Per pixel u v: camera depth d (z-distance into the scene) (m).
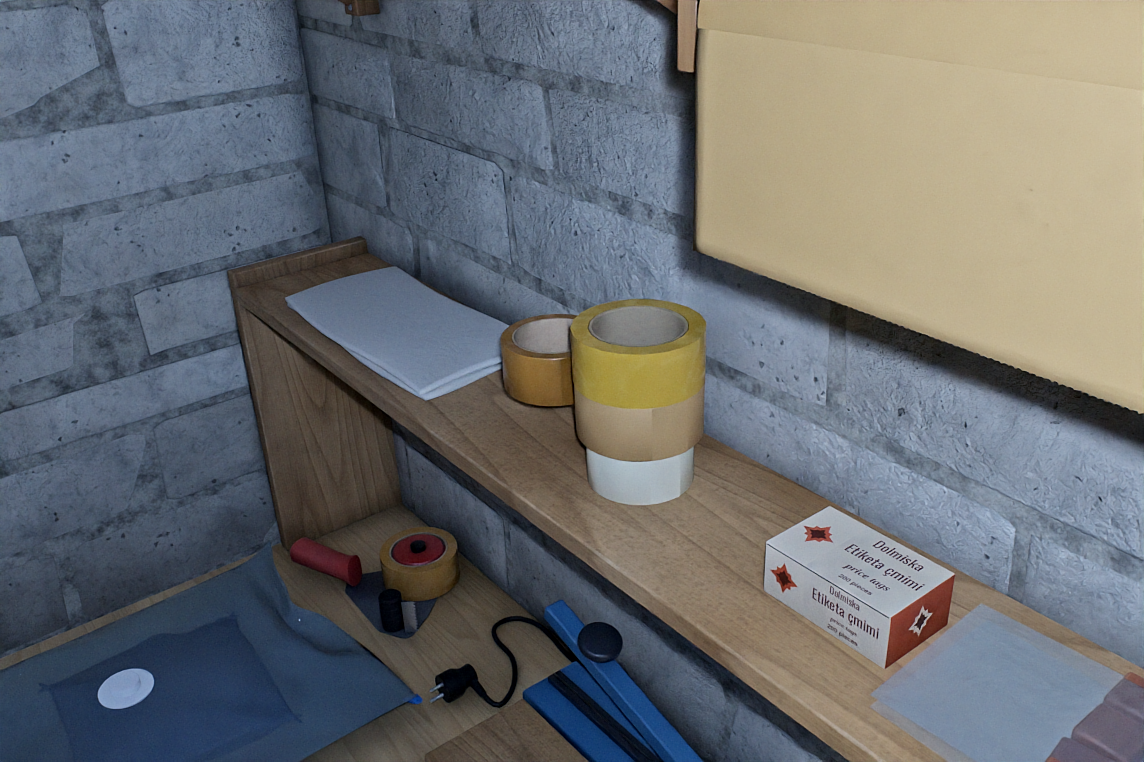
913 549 0.821
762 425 0.924
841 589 0.714
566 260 1.091
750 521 0.863
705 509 0.881
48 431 1.410
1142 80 0.359
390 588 1.451
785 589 0.762
